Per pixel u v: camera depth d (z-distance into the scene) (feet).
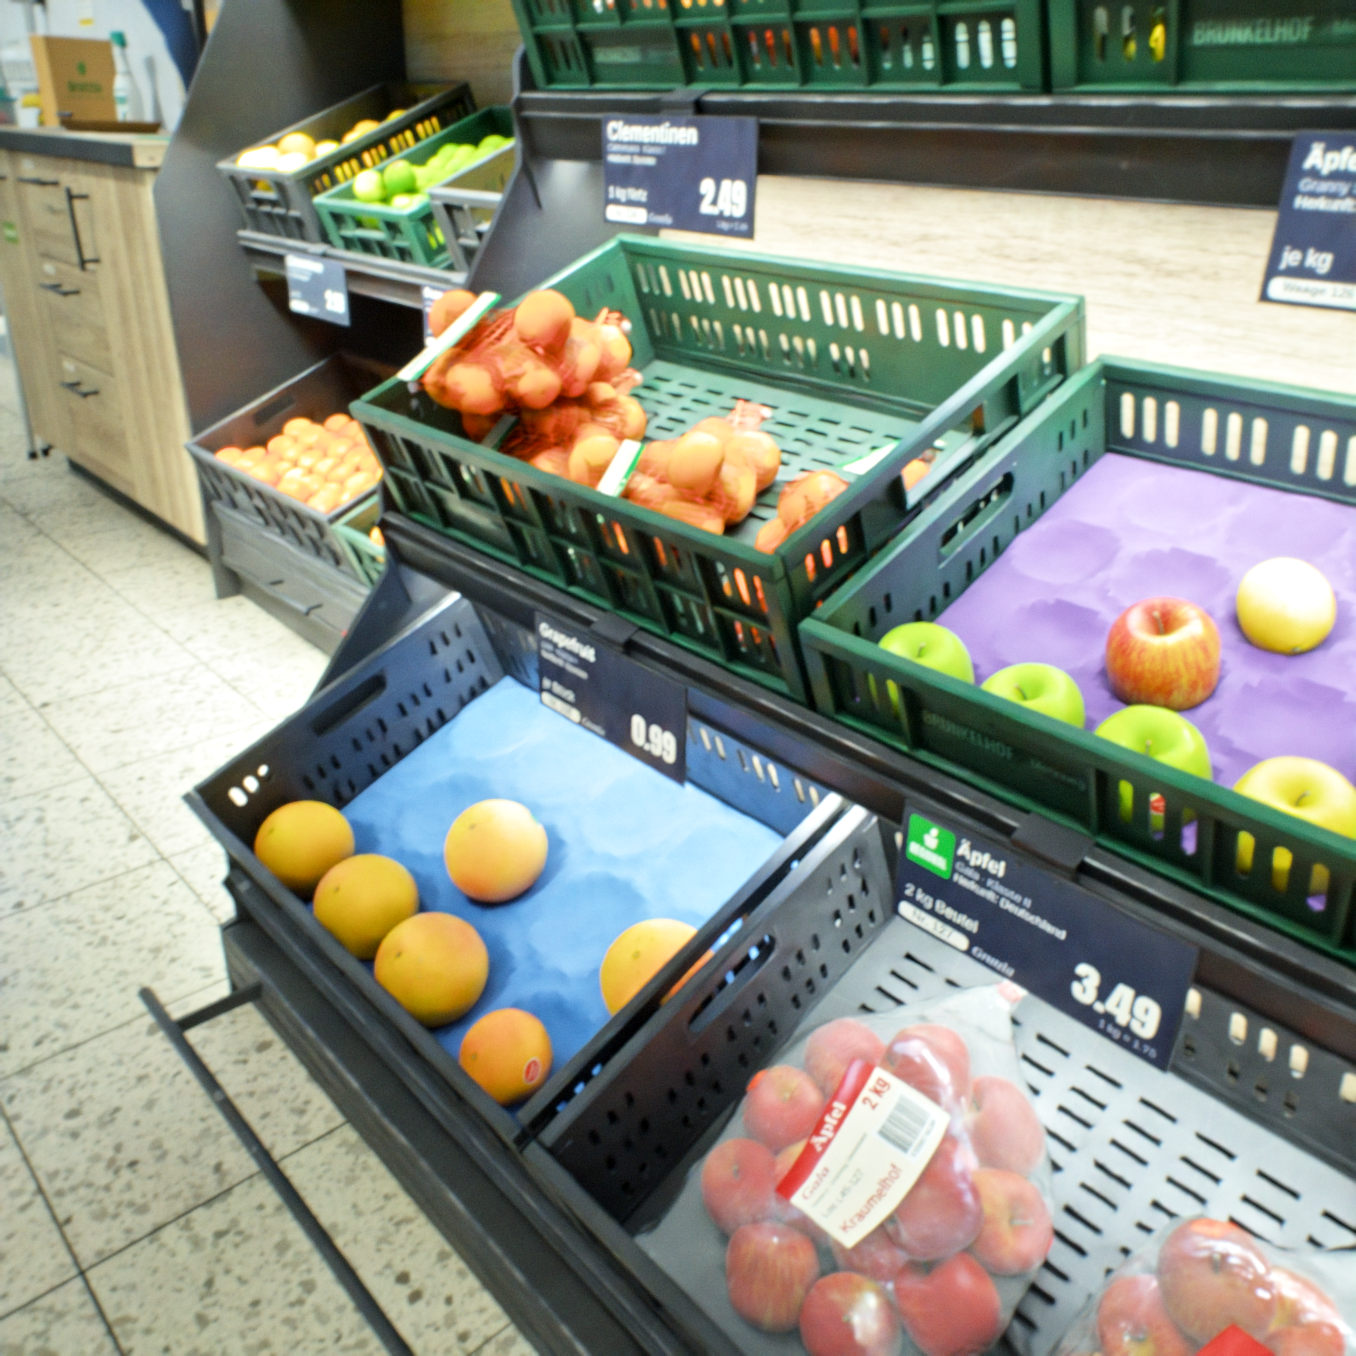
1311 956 2.052
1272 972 2.103
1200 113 2.393
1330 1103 2.478
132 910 4.979
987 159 2.799
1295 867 2.021
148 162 7.051
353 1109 3.731
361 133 7.149
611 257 4.342
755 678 2.975
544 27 3.757
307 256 6.606
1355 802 2.083
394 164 6.054
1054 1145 2.831
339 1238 3.561
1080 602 2.884
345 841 4.032
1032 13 2.565
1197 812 2.115
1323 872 2.085
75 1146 3.846
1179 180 2.497
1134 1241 2.631
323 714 4.301
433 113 6.817
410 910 3.739
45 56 11.196
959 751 2.557
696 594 2.973
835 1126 2.599
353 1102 3.695
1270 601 2.554
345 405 8.127
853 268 3.604
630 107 3.600
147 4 9.545
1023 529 3.153
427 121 6.809
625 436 4.091
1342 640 2.573
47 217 8.734
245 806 4.084
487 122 6.815
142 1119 3.956
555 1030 3.429
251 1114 3.989
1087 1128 2.879
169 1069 4.164
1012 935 2.480
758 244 4.236
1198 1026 2.658
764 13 3.120
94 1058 4.202
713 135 3.323
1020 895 2.429
